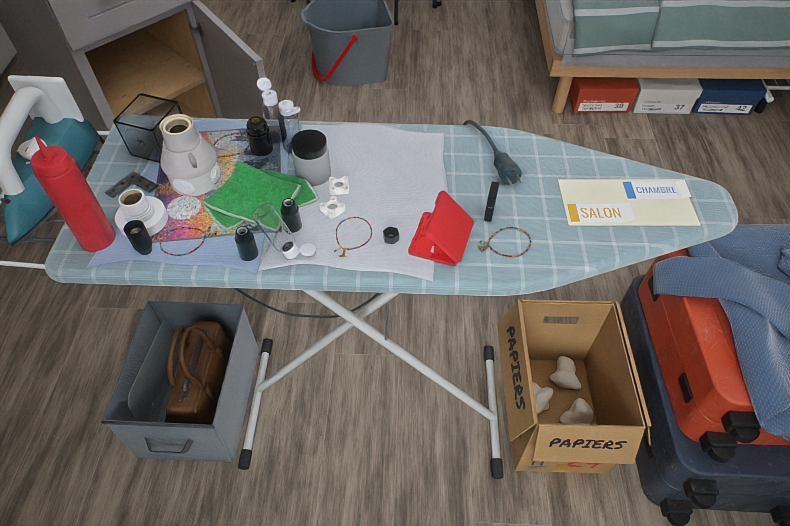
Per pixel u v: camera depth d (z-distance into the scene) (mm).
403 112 2485
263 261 929
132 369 1546
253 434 1624
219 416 1446
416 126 1127
